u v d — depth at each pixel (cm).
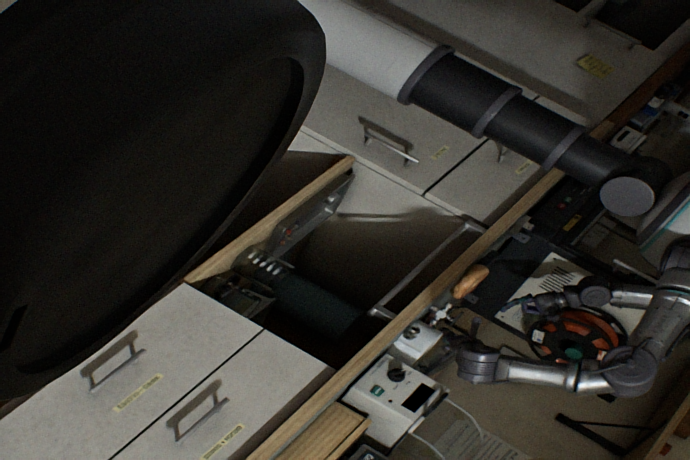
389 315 219.8
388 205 255.3
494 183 254.9
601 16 344.6
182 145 12.1
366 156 250.4
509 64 294.1
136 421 192.1
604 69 303.1
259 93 13.1
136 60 10.3
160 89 10.3
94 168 10.1
